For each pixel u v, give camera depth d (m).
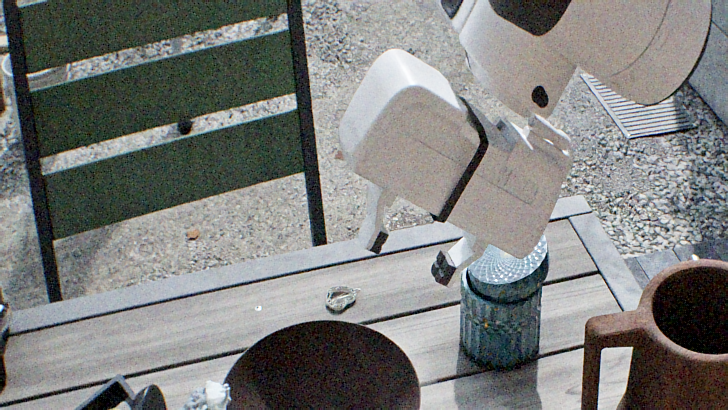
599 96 3.104
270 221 2.597
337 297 1.085
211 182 1.476
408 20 3.434
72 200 1.395
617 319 0.778
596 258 1.149
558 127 2.974
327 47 3.285
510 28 0.770
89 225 1.413
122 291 1.080
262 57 1.469
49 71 2.732
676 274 0.816
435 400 0.982
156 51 3.252
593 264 1.141
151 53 3.227
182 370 0.998
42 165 2.765
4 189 2.678
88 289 2.384
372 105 0.769
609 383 1.008
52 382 0.977
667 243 2.601
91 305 1.061
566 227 1.188
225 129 1.468
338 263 1.128
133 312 1.056
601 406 0.985
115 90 1.389
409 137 0.786
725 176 2.835
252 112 2.986
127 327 1.039
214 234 2.552
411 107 0.769
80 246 2.501
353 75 3.153
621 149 2.907
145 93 1.408
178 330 1.039
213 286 1.091
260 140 1.494
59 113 1.363
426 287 1.102
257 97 1.478
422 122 0.788
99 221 1.418
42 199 1.374
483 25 0.781
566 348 1.043
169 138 2.872
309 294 1.087
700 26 0.707
